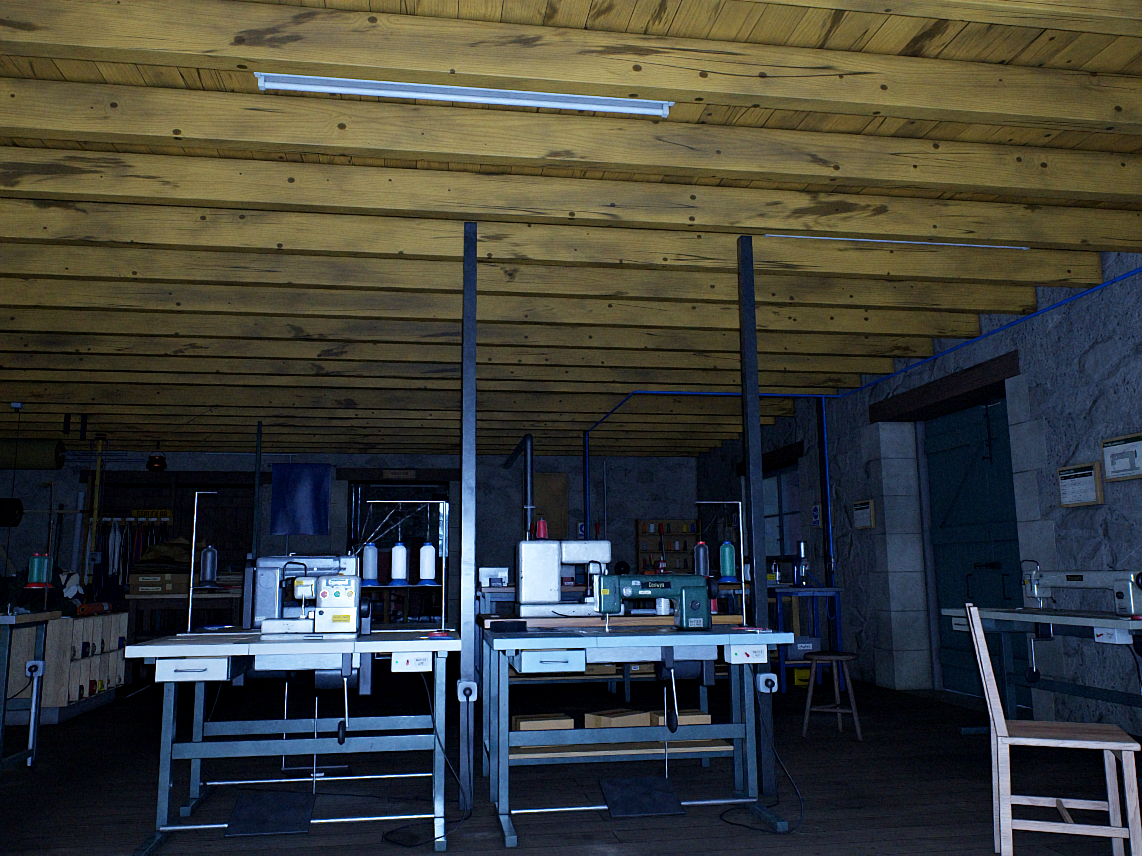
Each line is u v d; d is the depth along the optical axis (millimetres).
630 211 4377
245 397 9087
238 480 12455
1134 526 5149
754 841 3445
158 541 12062
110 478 12208
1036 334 6005
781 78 3253
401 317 5995
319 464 12544
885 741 5427
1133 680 5137
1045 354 5915
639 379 8108
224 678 3319
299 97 3593
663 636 3582
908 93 3323
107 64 3358
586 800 4091
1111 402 5337
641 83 3166
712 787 4314
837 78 3288
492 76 3094
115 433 11184
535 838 3511
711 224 4432
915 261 5243
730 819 3754
